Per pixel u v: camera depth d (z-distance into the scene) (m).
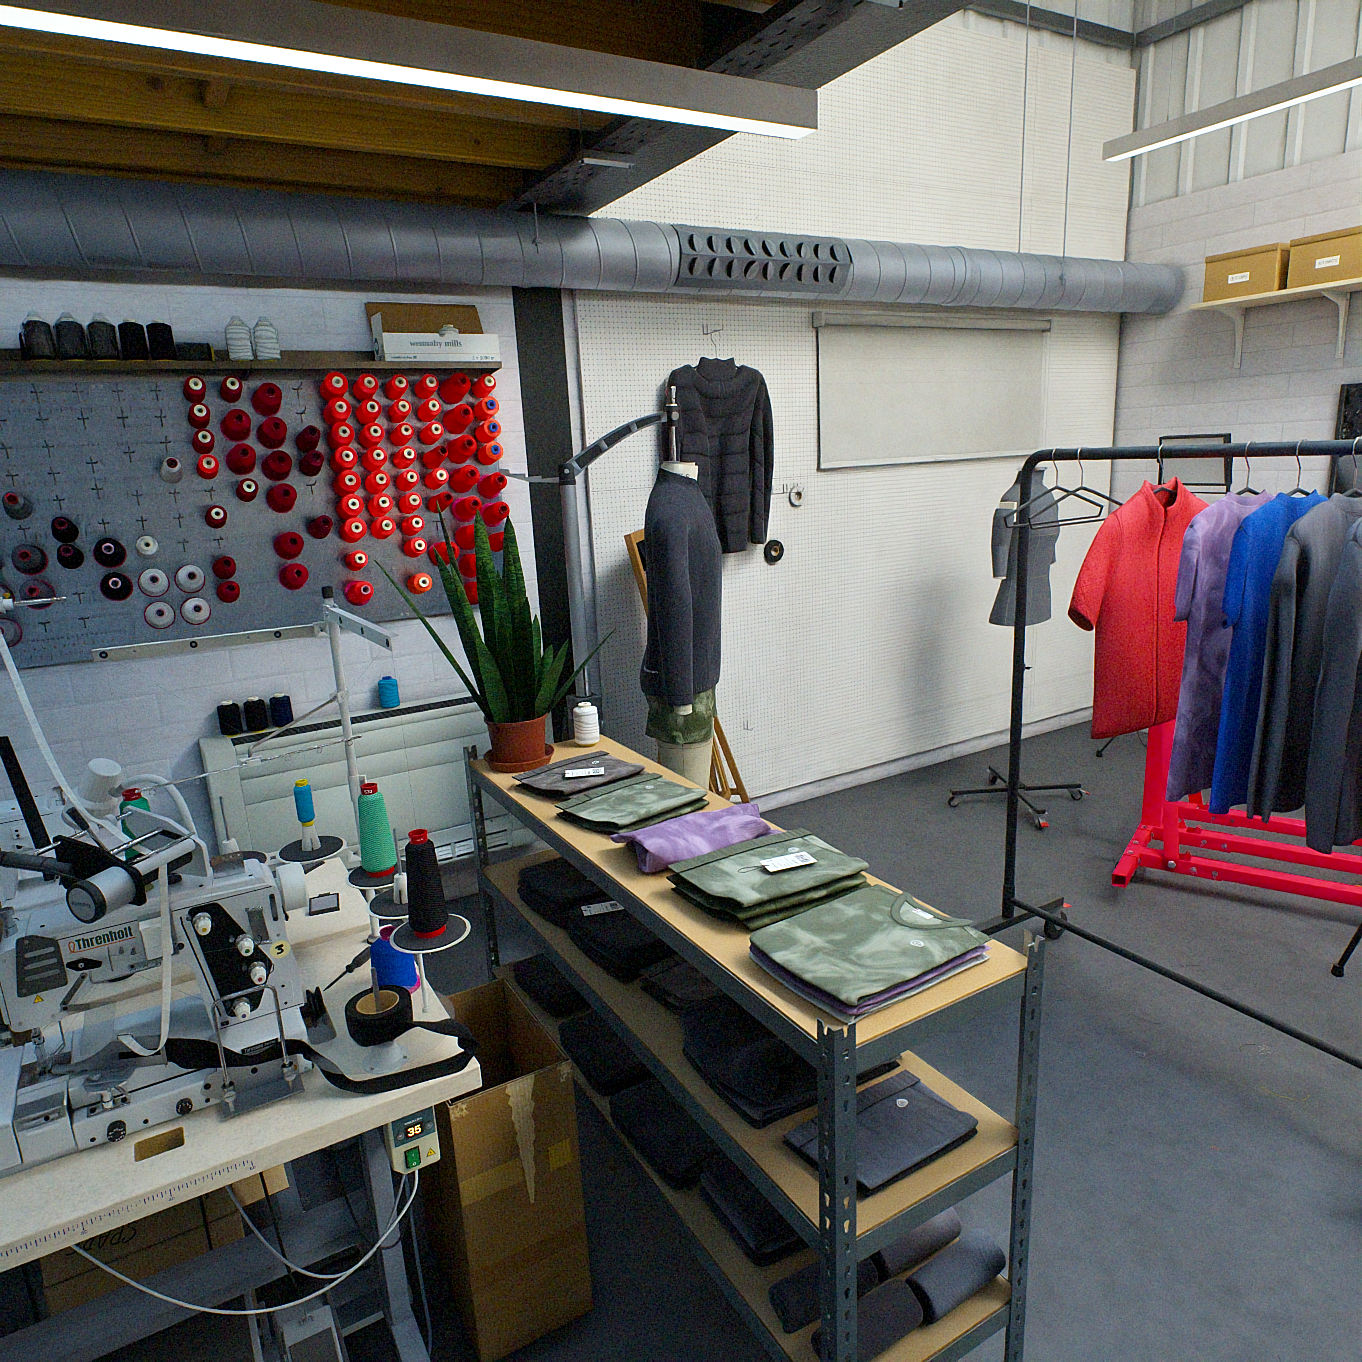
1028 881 3.585
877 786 4.647
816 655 4.345
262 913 1.425
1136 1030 2.668
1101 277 4.349
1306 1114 2.313
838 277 3.615
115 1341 1.535
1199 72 4.489
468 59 1.430
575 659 2.875
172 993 1.692
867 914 1.487
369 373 3.157
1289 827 3.671
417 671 3.433
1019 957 1.411
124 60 1.919
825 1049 1.229
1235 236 4.422
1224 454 2.183
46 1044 1.417
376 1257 1.864
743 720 4.201
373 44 1.361
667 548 2.610
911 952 1.370
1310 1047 2.559
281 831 3.100
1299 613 1.920
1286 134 4.218
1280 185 4.224
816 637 4.325
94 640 2.882
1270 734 1.996
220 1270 1.618
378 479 3.099
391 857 1.689
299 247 2.670
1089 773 4.676
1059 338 4.762
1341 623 1.823
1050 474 4.919
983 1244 1.562
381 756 3.225
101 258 2.483
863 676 4.518
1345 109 4.015
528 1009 1.908
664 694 2.837
